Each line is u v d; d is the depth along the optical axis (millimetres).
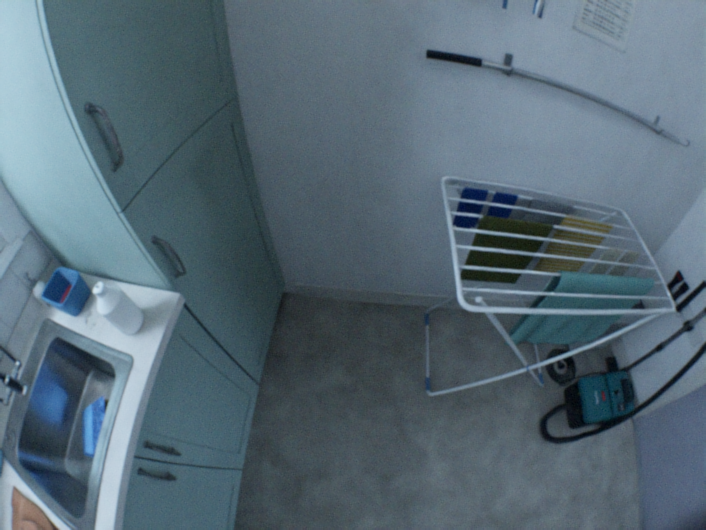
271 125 913
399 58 716
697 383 696
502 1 530
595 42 536
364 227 1262
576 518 820
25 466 233
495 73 708
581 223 909
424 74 747
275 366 1424
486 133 871
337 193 1131
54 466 345
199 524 583
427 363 1448
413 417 1279
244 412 1081
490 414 1273
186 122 591
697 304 809
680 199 862
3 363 339
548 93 716
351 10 611
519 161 931
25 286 472
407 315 1653
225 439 883
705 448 785
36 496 192
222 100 733
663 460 877
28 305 478
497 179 1005
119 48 310
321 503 990
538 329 951
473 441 1187
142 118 442
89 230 480
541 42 596
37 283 488
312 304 1680
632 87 597
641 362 1131
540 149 878
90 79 271
